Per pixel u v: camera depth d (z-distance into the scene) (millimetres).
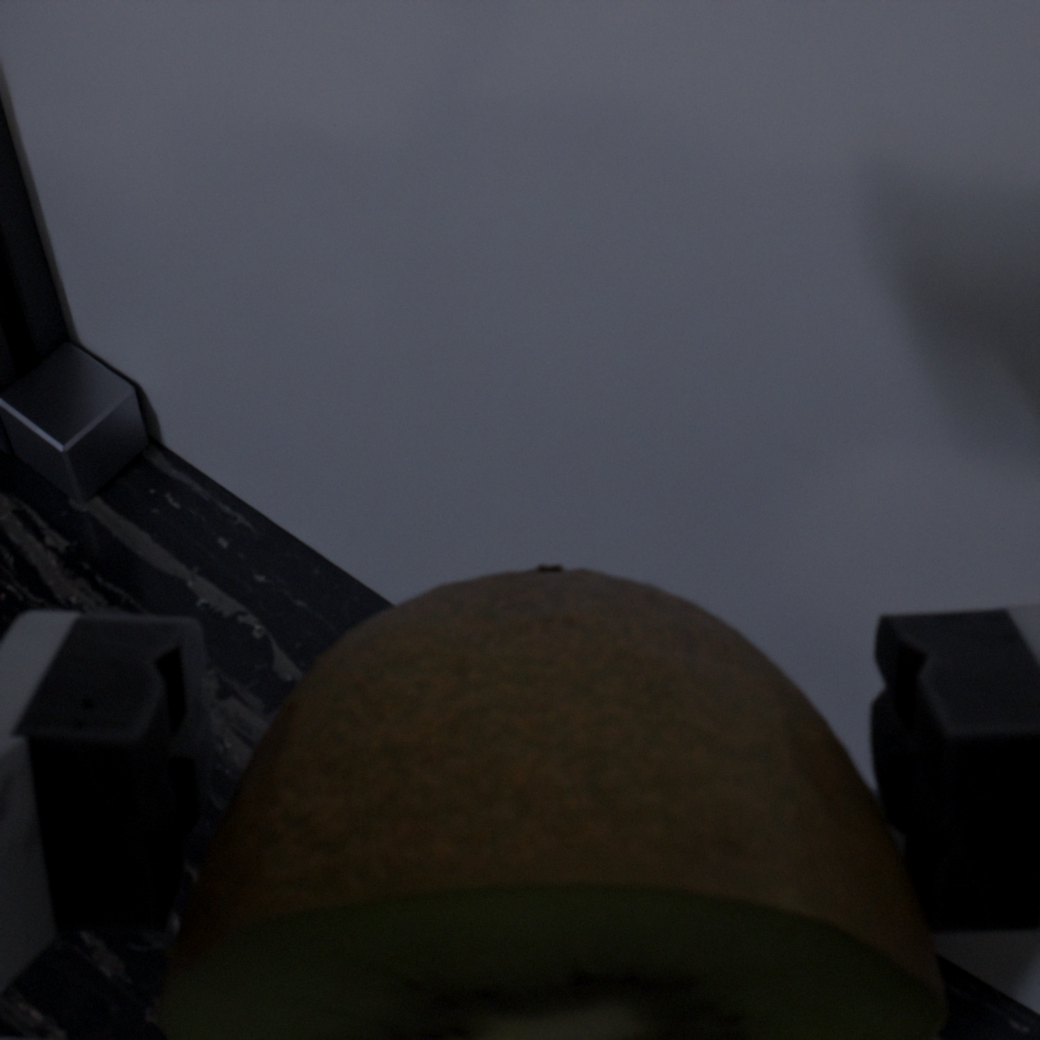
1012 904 84
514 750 77
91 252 428
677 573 313
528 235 281
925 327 226
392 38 275
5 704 88
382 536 403
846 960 73
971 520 243
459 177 285
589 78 246
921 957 76
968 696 86
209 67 325
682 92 233
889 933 75
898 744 95
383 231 314
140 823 86
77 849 86
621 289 271
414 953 76
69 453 438
